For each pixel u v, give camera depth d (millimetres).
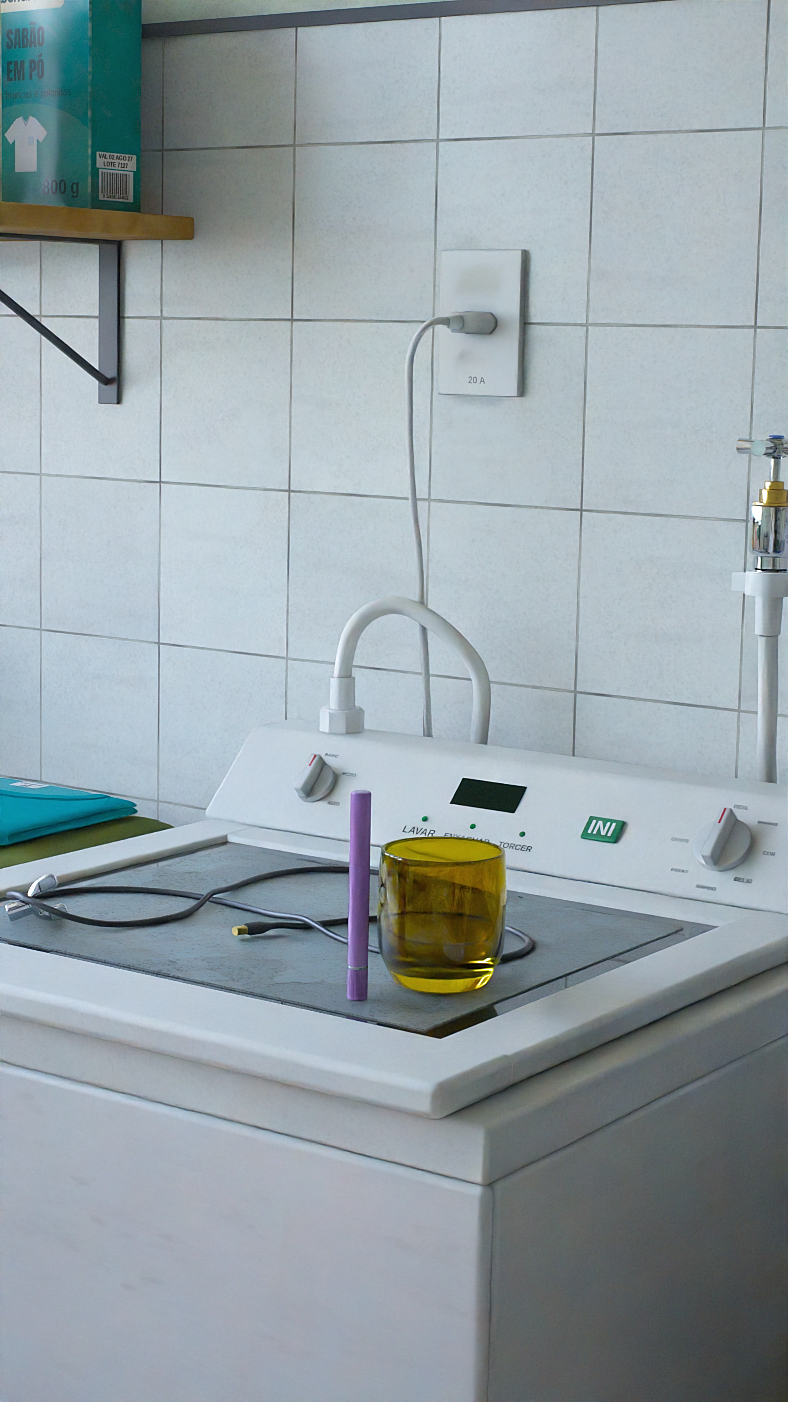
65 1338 1473
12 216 1976
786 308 1844
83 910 1662
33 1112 1468
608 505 1953
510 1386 1321
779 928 1634
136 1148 1422
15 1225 1488
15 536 2337
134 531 2248
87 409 2265
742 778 1909
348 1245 1337
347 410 2092
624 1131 1400
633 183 1908
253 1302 1382
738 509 1886
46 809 2118
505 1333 1311
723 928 1631
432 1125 1294
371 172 2051
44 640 2329
